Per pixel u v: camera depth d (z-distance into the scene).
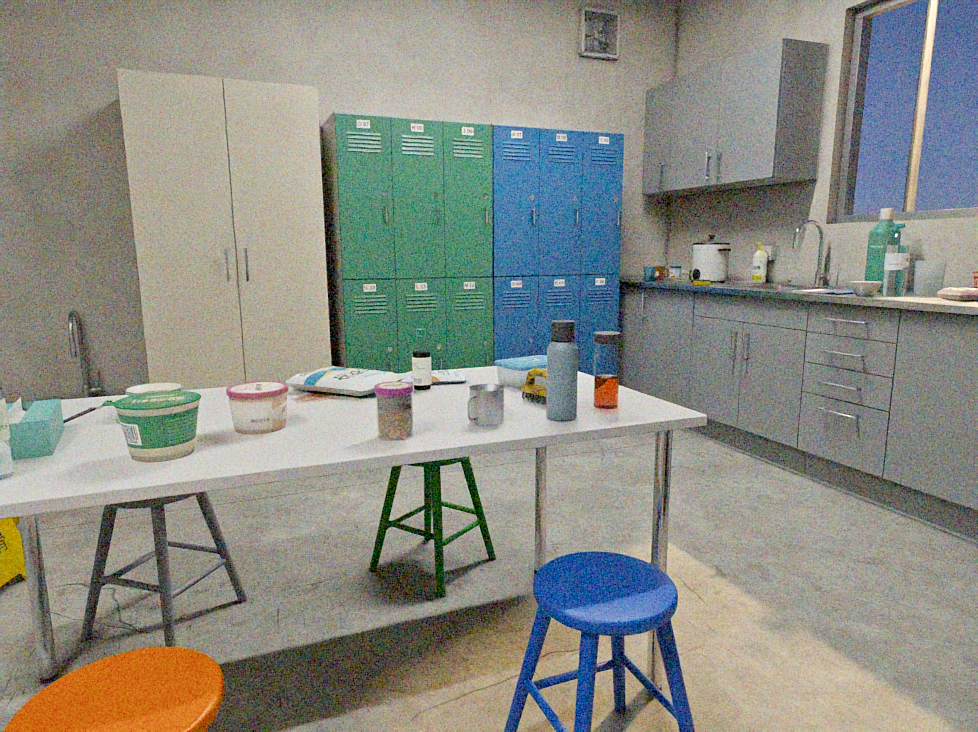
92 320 3.574
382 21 3.889
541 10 4.250
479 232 3.861
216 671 1.065
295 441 1.331
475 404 1.438
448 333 3.891
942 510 2.629
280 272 3.426
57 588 2.213
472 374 2.030
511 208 3.914
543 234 4.022
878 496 2.884
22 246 3.402
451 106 4.128
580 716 1.219
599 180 4.108
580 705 1.221
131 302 3.630
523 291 4.032
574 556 1.451
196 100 3.154
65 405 1.651
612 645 1.520
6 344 3.445
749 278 4.180
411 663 1.797
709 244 3.972
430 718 1.588
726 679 1.727
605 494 3.016
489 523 2.704
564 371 1.447
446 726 1.561
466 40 4.097
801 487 3.098
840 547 2.482
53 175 3.402
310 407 1.616
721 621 1.993
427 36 4.002
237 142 3.250
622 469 3.355
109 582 1.888
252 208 3.325
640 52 4.571
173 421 1.197
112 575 1.963
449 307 3.867
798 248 3.811
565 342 1.446
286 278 3.442
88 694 1.018
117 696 1.014
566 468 3.374
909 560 2.380
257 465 1.184
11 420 1.276
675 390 4.034
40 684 1.728
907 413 2.665
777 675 1.744
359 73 3.887
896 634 1.929
